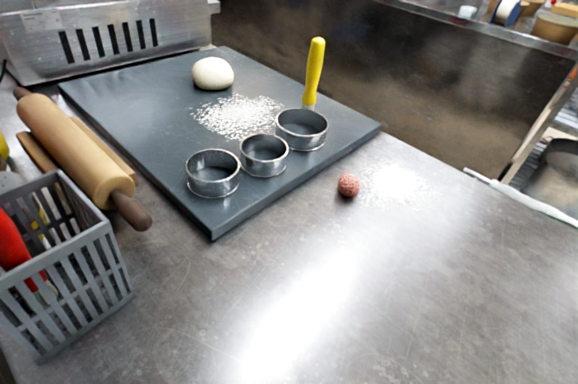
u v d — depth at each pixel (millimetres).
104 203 462
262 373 351
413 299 436
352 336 391
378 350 381
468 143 1773
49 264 286
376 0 1786
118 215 493
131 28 812
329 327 396
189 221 498
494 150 1698
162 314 388
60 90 719
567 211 1572
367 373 362
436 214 563
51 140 510
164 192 525
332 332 392
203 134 629
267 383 345
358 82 2082
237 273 439
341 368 363
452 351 389
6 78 764
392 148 703
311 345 378
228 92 767
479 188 629
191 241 470
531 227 562
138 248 453
